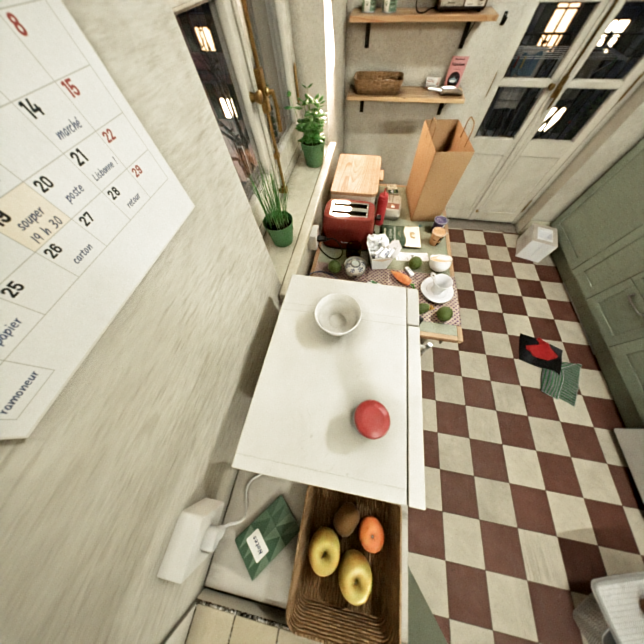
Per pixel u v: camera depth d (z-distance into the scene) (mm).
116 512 262
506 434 1361
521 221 2170
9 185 144
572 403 1432
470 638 983
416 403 416
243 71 593
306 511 496
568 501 1199
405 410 409
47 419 188
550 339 1651
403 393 424
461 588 1056
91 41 183
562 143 1631
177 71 262
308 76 959
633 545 1110
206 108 314
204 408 406
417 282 1029
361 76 1380
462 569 1087
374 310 515
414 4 1137
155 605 349
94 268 197
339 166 1215
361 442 386
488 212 2196
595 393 1460
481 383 1511
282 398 426
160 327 287
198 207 324
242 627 444
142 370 270
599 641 895
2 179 141
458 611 1022
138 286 251
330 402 420
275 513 537
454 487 1242
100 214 196
